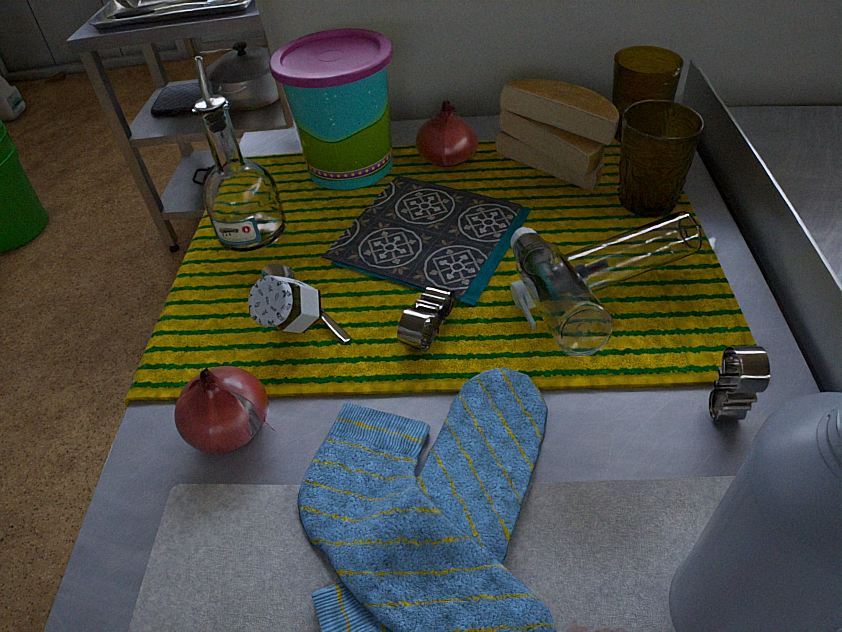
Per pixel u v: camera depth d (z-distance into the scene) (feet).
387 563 1.304
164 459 1.637
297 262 2.135
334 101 2.109
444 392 1.721
